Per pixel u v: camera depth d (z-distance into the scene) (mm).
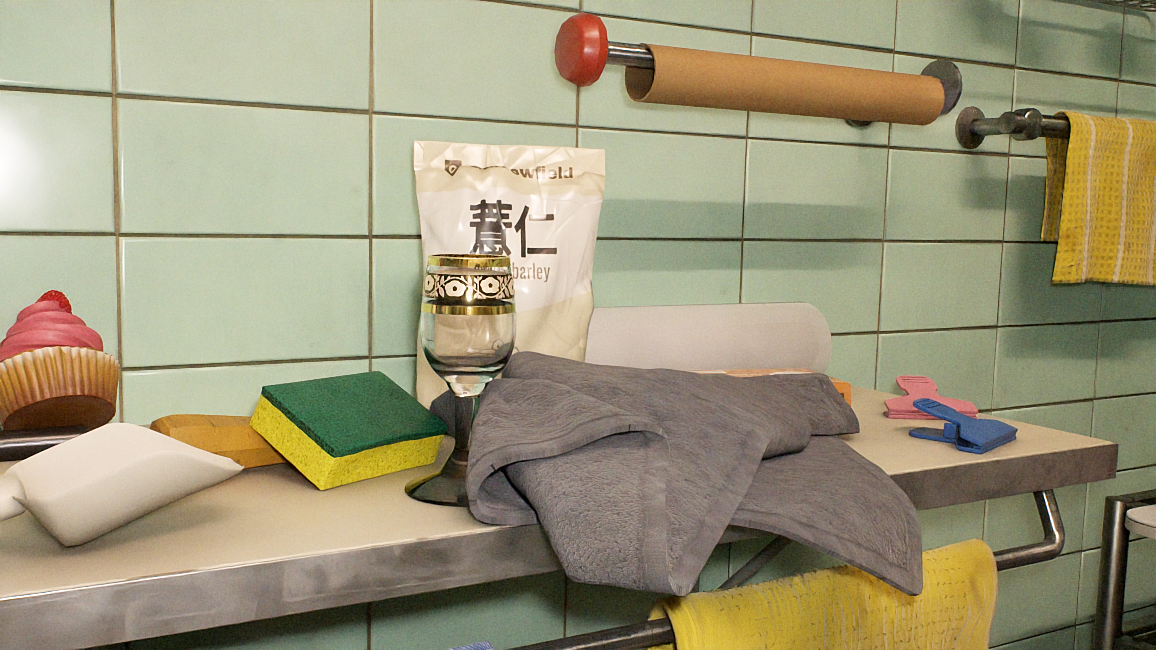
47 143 610
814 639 551
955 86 789
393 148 710
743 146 852
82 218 623
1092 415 1113
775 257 880
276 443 525
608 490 445
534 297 627
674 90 672
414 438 547
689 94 680
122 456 454
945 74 796
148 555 414
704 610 526
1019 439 671
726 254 855
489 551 459
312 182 686
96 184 625
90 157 622
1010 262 1022
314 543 433
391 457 543
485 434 478
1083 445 658
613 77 787
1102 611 883
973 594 612
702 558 441
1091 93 1054
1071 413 1093
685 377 574
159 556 413
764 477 528
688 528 449
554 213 637
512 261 627
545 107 762
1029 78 1007
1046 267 1049
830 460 584
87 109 618
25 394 556
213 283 663
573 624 822
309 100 680
